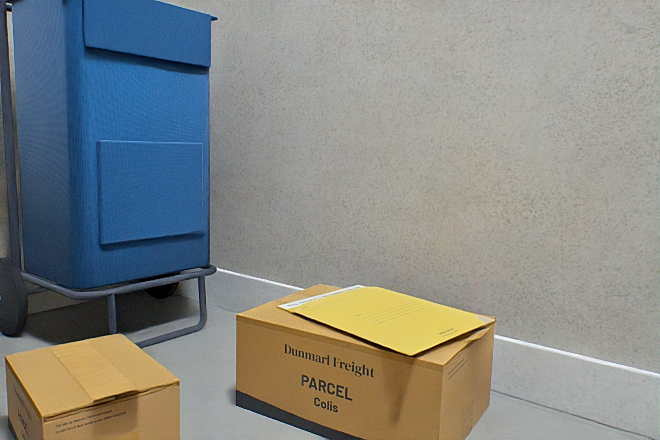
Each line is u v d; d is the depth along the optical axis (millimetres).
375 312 757
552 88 788
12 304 1015
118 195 956
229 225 1242
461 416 700
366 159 997
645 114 720
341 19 1003
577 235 785
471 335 712
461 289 904
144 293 1371
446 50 883
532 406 823
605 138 751
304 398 729
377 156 982
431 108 908
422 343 655
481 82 852
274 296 1157
